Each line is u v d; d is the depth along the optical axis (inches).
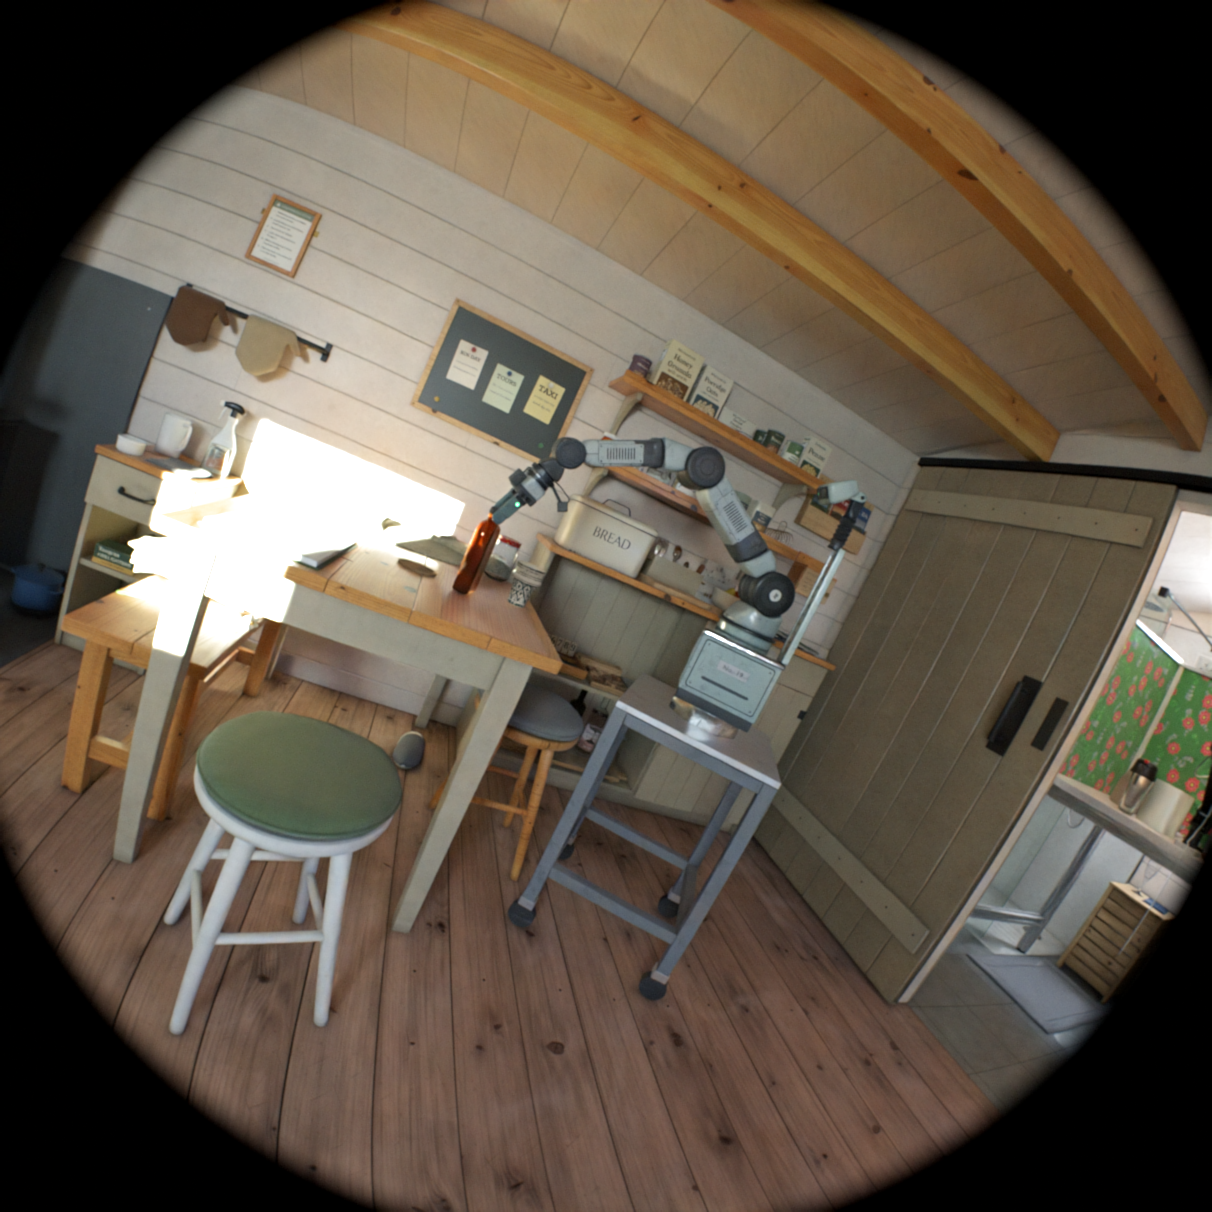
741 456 90.61
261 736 34.31
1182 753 85.24
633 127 51.70
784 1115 44.19
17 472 65.38
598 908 63.81
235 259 67.81
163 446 66.55
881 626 92.81
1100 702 85.41
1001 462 81.32
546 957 52.95
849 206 54.57
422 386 77.85
